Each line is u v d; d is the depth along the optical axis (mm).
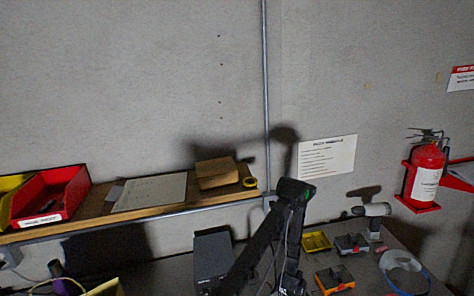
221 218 1171
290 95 1004
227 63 903
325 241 1198
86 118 873
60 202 838
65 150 900
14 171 891
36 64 781
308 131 1088
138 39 813
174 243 1169
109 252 1111
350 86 1046
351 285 971
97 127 893
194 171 1015
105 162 948
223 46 878
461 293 1721
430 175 1166
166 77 877
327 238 1196
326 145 1133
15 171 892
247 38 885
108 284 745
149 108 906
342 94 1053
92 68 817
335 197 1274
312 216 1291
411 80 1098
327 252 1142
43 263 1060
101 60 814
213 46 871
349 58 996
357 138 1159
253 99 978
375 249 1121
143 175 1003
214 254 1022
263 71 928
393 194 1357
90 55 802
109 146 928
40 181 884
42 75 795
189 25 829
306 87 1005
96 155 931
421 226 1516
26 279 1072
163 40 830
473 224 1567
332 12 912
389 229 1464
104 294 748
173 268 1113
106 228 1030
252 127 1023
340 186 1252
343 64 1001
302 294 833
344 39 962
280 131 1058
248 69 928
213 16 834
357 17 939
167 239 1152
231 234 1222
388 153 1235
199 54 871
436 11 998
